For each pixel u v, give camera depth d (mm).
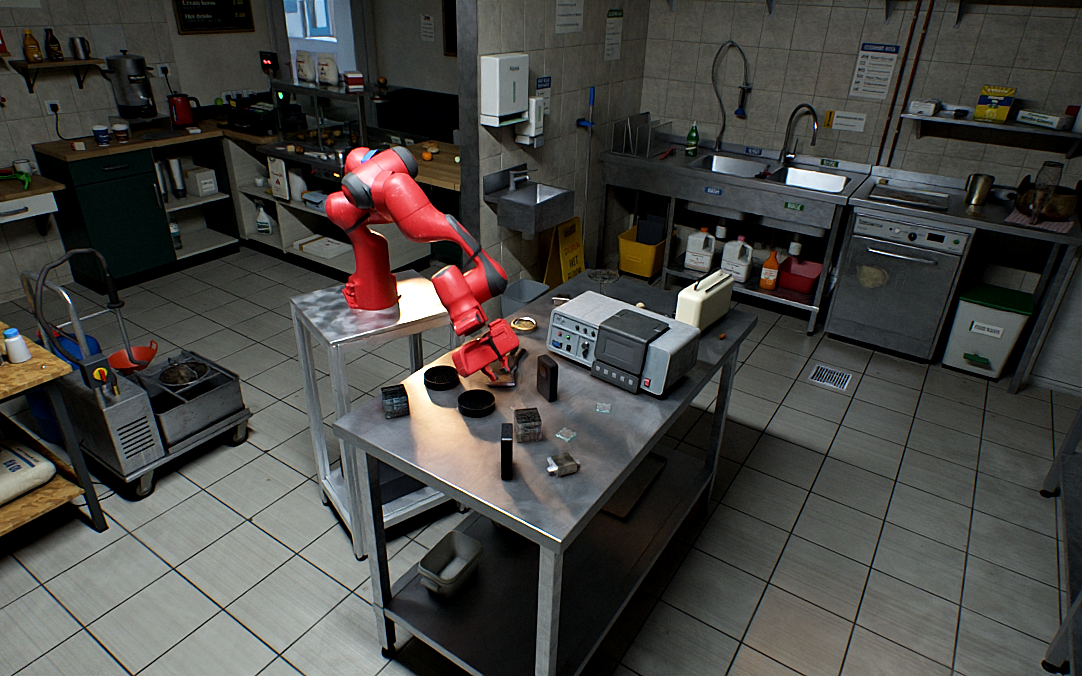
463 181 3588
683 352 1846
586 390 1867
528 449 1625
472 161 3502
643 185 4387
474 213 3628
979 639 2230
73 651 2094
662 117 4812
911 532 2664
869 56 3947
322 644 2142
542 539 1389
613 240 5128
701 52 4491
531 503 1457
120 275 4350
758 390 3572
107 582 2332
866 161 4169
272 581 2357
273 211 5172
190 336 3906
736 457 3057
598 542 2245
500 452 1611
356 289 2205
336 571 2405
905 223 3592
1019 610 2341
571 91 4046
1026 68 3568
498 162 3631
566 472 1540
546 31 3666
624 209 5139
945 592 2402
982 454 3132
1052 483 2837
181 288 4485
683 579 2419
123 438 2550
